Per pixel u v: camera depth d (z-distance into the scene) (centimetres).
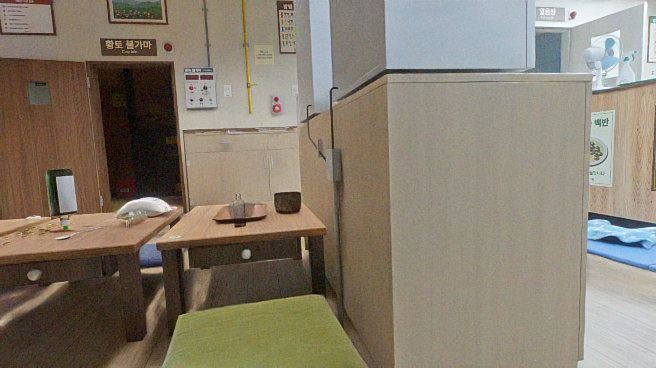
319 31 152.8
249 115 377.7
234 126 375.7
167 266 116.6
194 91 359.1
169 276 117.0
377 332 85.0
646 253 174.4
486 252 76.8
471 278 76.7
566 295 82.1
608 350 100.5
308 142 174.0
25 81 318.5
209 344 84.9
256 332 89.9
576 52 438.5
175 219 182.3
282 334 88.8
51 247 112.7
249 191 344.2
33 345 117.5
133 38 349.2
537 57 578.3
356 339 112.3
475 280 76.9
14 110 316.7
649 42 468.4
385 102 70.4
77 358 108.6
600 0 449.9
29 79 319.6
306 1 157.8
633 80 249.8
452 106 72.1
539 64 575.2
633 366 93.1
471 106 73.0
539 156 77.3
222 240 117.9
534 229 78.7
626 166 228.6
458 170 73.7
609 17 402.1
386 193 73.1
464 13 74.0
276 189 349.2
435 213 73.6
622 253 175.9
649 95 212.7
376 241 81.4
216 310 104.0
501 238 77.2
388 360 78.5
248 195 344.4
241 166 340.6
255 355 80.0
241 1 365.8
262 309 103.3
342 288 119.7
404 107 70.1
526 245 78.7
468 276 76.5
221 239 117.8
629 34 385.6
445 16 73.2
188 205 373.7
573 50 441.6
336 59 112.5
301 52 182.6
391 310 74.6
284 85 382.0
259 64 374.7
